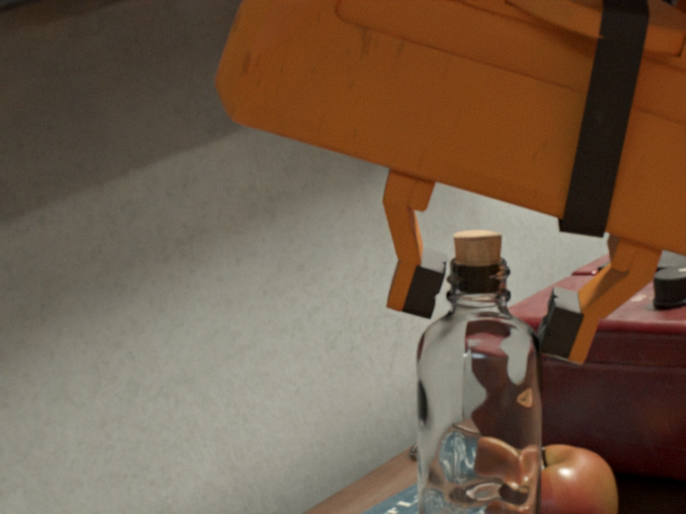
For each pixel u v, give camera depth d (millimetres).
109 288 1010
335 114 494
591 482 874
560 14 467
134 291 1023
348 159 1157
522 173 496
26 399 965
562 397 1003
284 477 1109
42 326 974
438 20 485
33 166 972
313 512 1084
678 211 496
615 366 964
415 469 1115
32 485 967
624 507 967
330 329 1142
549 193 497
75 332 991
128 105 1022
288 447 1112
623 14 464
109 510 1006
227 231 1078
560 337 523
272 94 493
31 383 968
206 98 1067
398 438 1188
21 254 965
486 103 490
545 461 893
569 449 900
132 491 1019
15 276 961
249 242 1091
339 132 496
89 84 1001
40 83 976
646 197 496
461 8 483
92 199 1002
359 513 1033
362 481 1118
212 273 1068
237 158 1085
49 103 980
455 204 1236
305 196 1127
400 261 519
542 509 866
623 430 976
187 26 1056
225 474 1073
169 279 1043
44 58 978
